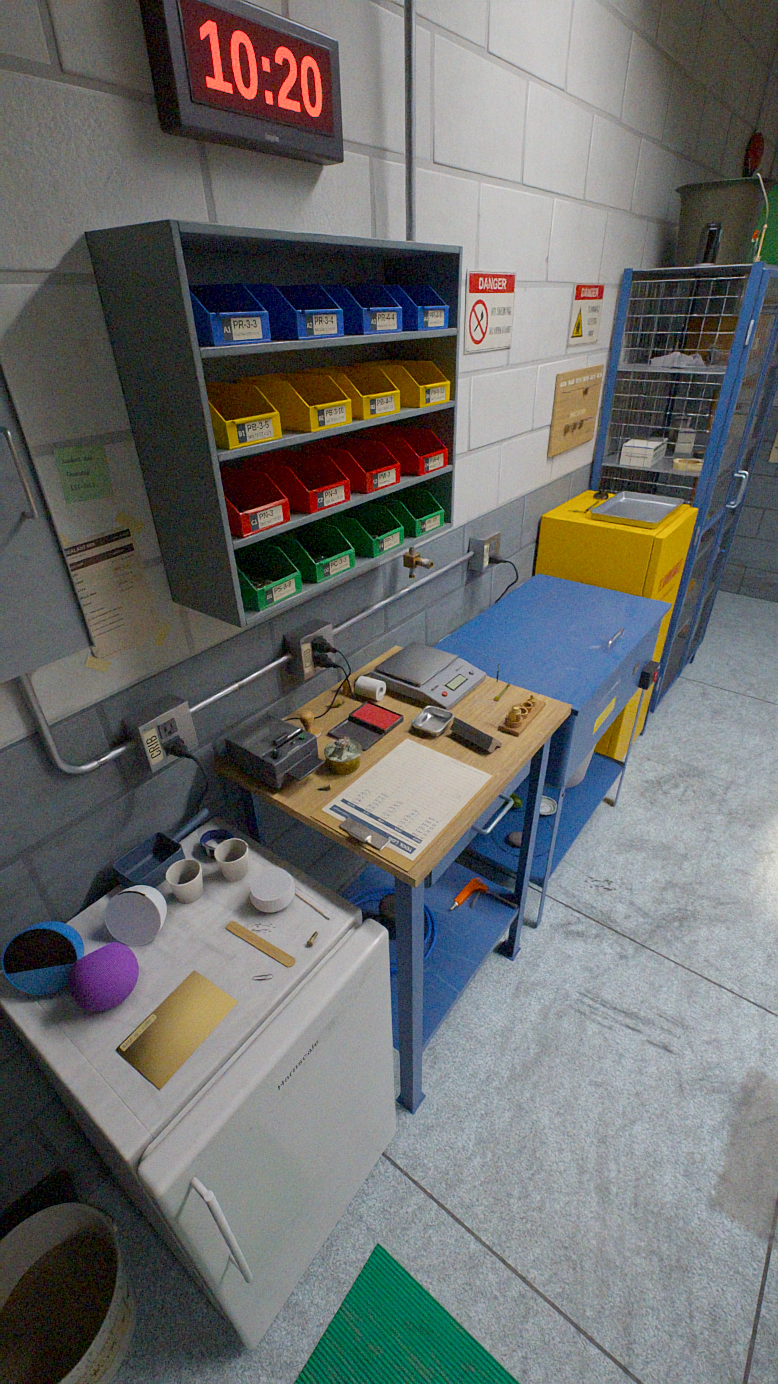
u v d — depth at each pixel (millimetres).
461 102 1266
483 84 1301
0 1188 1208
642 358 2566
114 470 932
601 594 2102
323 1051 999
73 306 818
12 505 745
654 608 1999
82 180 780
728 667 3422
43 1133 1254
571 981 1865
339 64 968
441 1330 1233
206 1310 1269
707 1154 1482
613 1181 1440
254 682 1325
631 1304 1264
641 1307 1259
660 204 2217
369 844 1081
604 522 2136
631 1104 1577
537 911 2081
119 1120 812
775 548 3990
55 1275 1218
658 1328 1233
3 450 719
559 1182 1441
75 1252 1247
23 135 719
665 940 1977
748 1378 1174
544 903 2108
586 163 1728
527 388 1868
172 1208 782
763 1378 1174
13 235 741
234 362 1030
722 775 2652
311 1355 1207
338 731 1369
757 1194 1414
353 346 1233
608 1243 1346
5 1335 1148
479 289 1512
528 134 1477
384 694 1490
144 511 993
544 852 2022
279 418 925
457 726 1336
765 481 3857
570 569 2245
